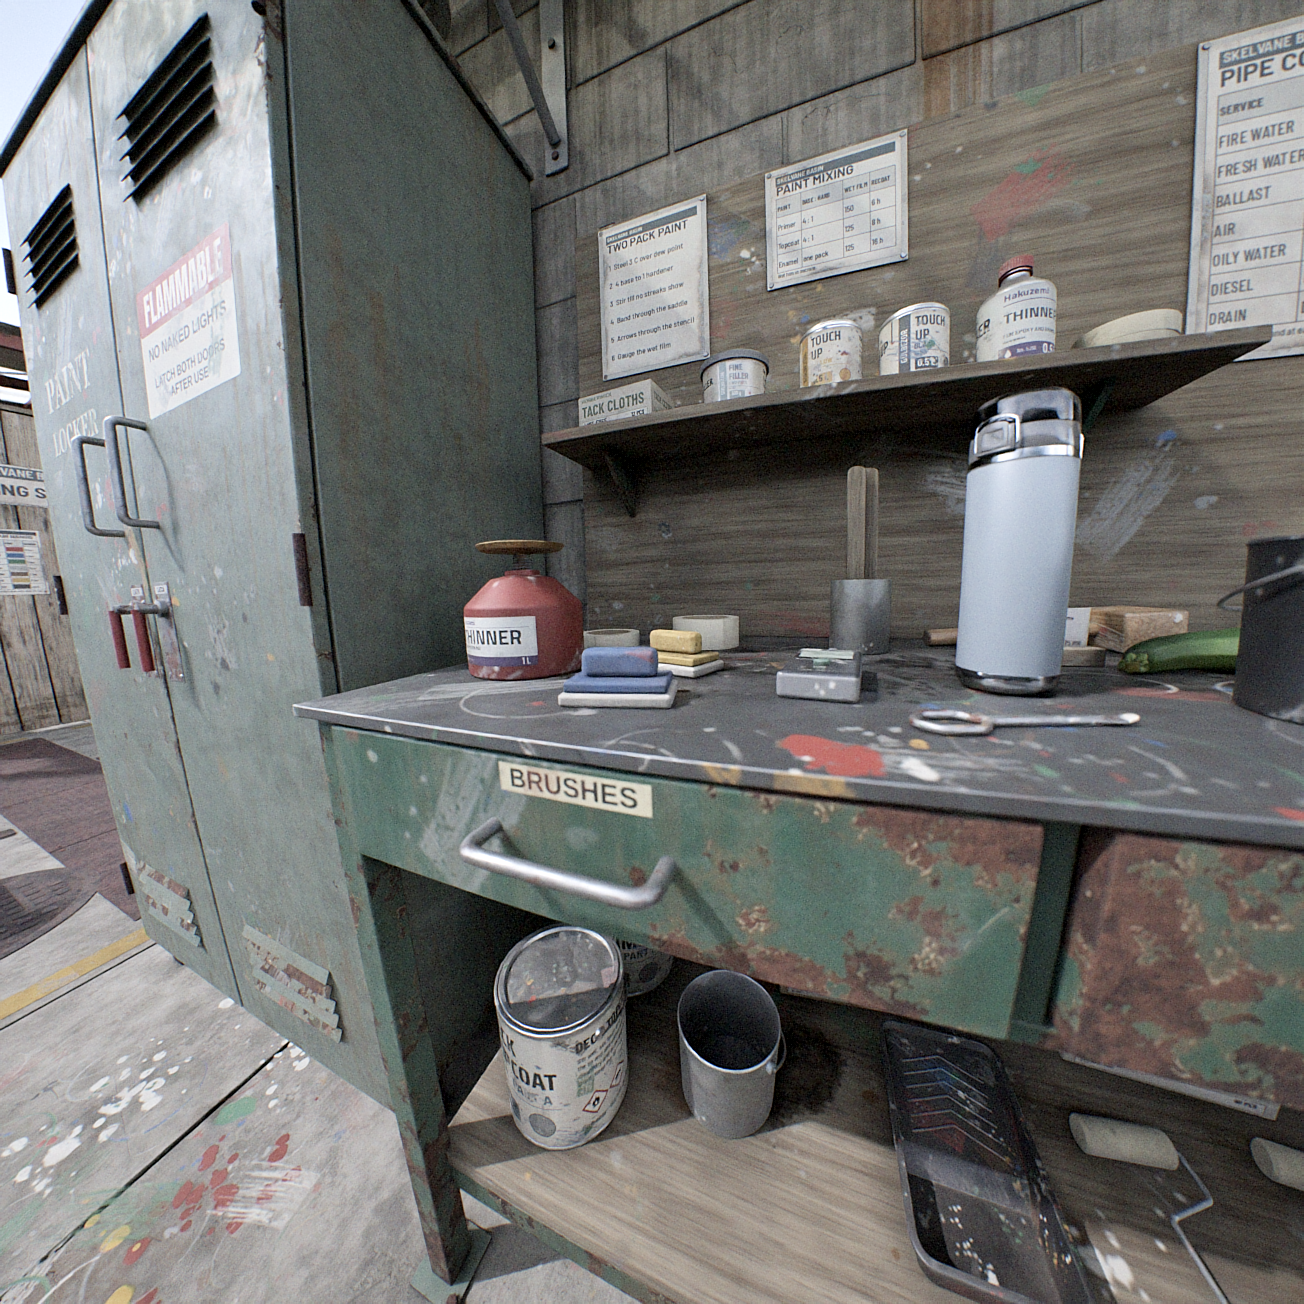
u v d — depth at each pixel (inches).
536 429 36.02
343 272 19.79
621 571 34.69
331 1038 25.64
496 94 34.38
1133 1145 17.24
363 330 21.01
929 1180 17.56
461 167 26.43
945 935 8.06
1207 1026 6.60
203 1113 26.70
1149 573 22.53
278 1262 20.12
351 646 21.28
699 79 28.52
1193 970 6.59
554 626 18.67
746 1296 14.63
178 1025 32.75
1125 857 6.78
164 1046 31.00
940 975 8.19
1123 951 6.95
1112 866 6.90
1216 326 19.81
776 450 29.11
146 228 20.93
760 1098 19.61
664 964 29.03
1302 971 6.03
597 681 14.01
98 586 29.45
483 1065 30.60
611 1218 16.97
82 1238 20.43
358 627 21.63
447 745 12.43
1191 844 6.42
